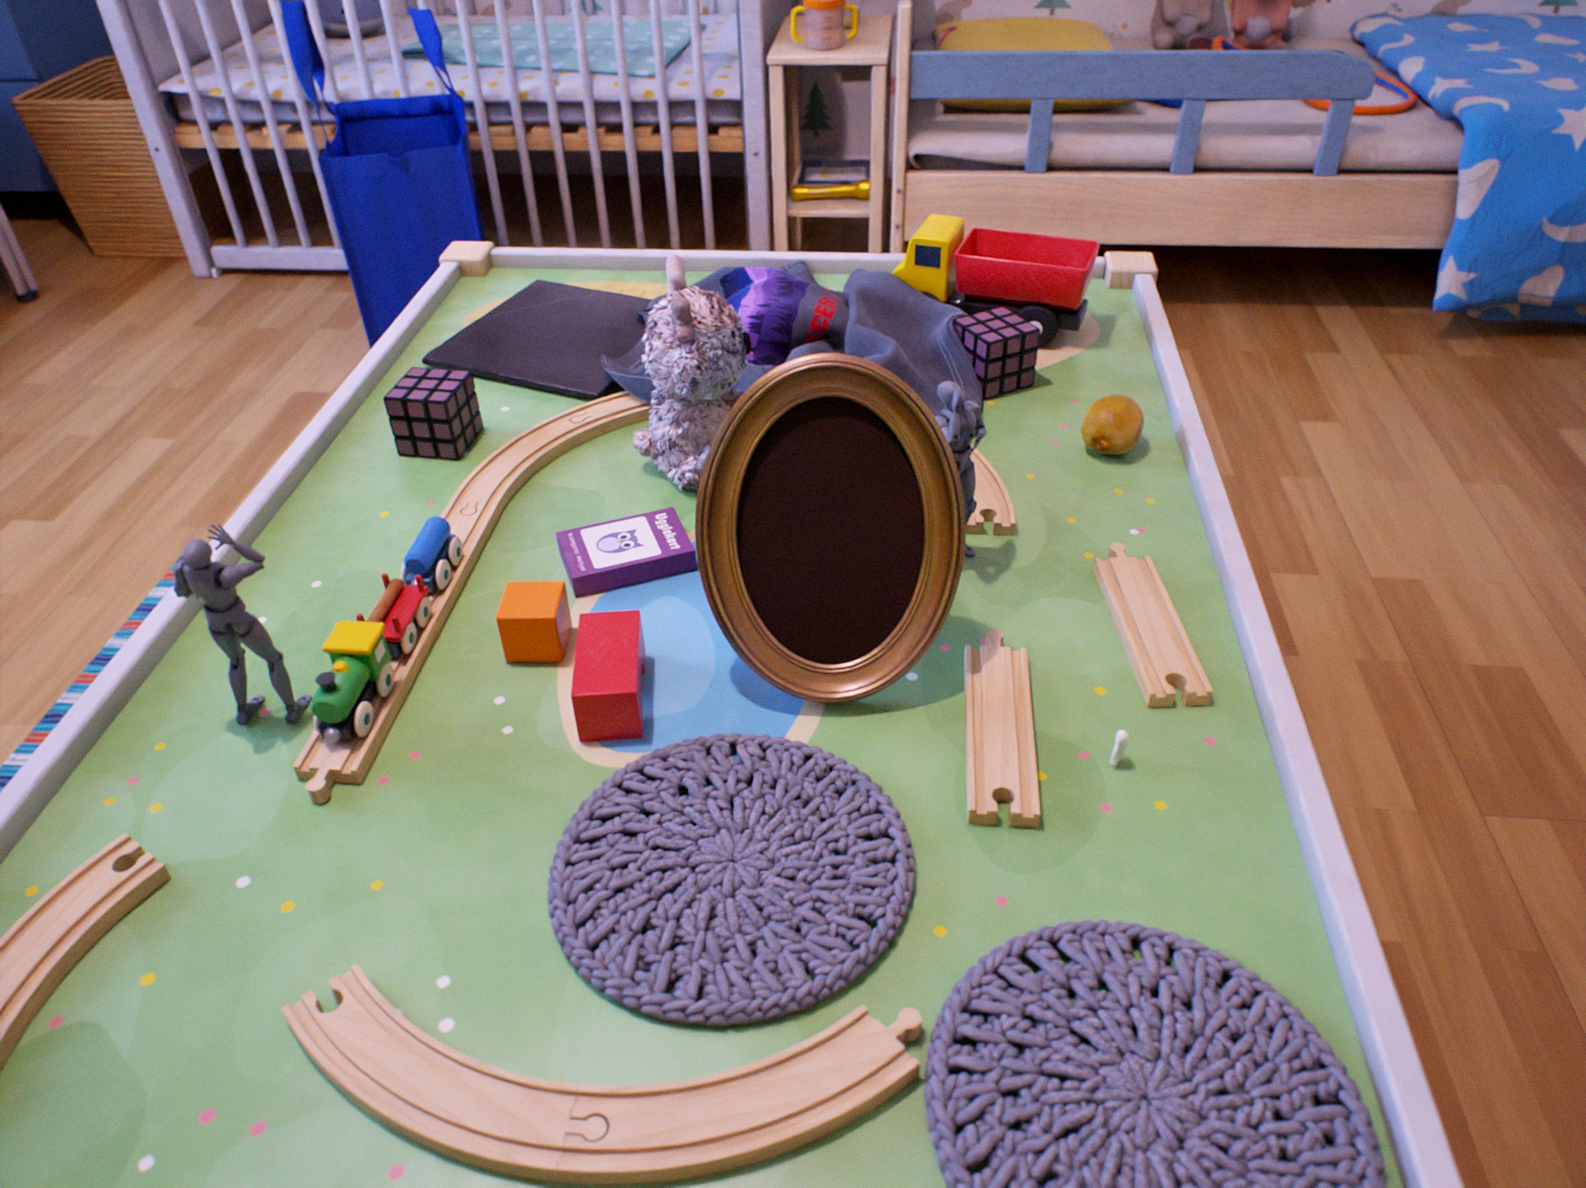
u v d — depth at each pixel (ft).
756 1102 1.747
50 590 5.377
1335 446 6.049
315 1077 1.839
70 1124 1.790
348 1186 1.704
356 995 1.919
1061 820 2.206
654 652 2.617
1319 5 8.353
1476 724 4.462
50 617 5.219
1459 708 4.532
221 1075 1.846
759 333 3.584
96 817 2.278
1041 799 2.248
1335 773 4.287
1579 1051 3.415
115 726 2.477
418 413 3.204
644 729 2.427
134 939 2.052
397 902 2.099
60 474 6.175
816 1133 1.727
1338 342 6.958
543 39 6.984
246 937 2.049
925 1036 1.866
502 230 7.759
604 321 3.886
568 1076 1.829
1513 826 4.072
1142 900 2.059
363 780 2.335
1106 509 3.009
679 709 2.471
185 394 6.839
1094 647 2.590
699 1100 1.751
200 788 2.330
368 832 2.229
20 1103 1.819
